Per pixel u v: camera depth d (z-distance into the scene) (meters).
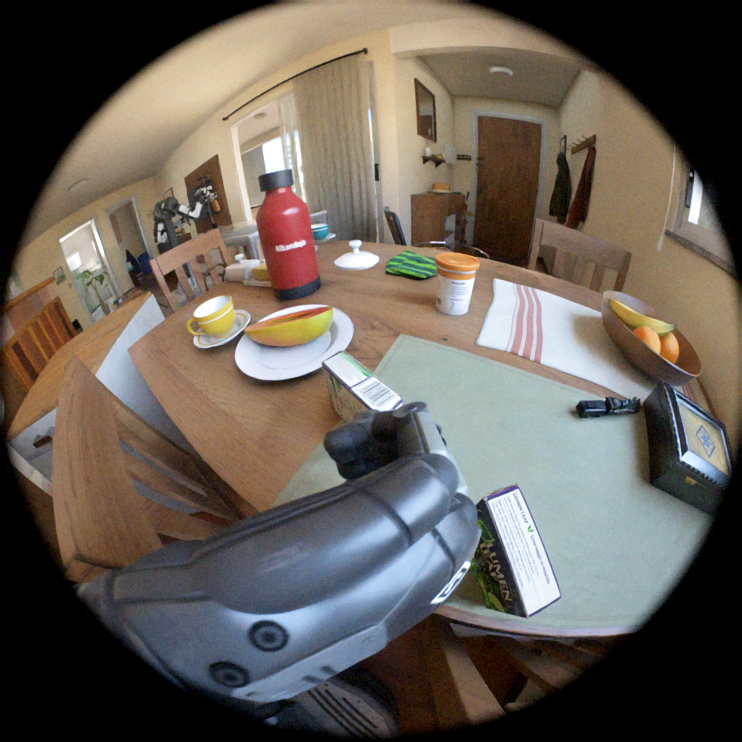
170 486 0.229
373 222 1.858
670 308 0.375
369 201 1.747
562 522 0.153
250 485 0.209
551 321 0.393
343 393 0.217
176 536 0.152
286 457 0.234
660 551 0.079
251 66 0.843
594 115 0.593
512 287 0.501
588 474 0.180
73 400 0.125
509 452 0.219
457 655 0.103
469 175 2.699
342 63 0.902
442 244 1.987
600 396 0.253
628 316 0.292
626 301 0.346
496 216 2.916
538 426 0.236
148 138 1.250
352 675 0.291
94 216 1.992
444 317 0.411
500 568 0.100
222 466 0.223
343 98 1.162
